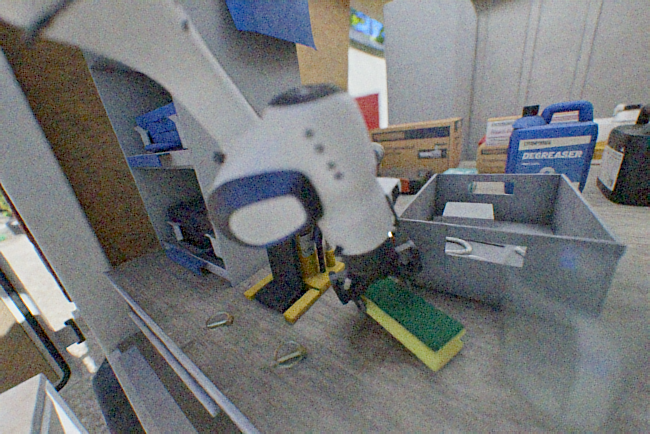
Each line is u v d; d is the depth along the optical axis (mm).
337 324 395
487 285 376
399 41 1558
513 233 332
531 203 590
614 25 1651
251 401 298
